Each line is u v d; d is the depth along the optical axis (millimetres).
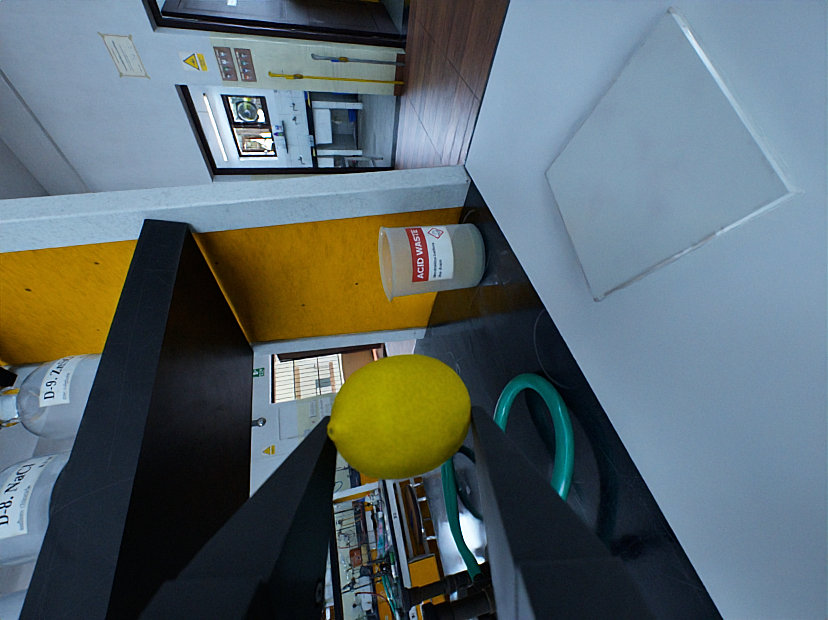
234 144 6494
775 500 158
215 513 358
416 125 3139
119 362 268
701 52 160
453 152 2404
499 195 361
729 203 155
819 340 137
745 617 176
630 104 197
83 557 199
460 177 429
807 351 141
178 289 334
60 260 385
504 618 102
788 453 151
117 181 3507
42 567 192
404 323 680
